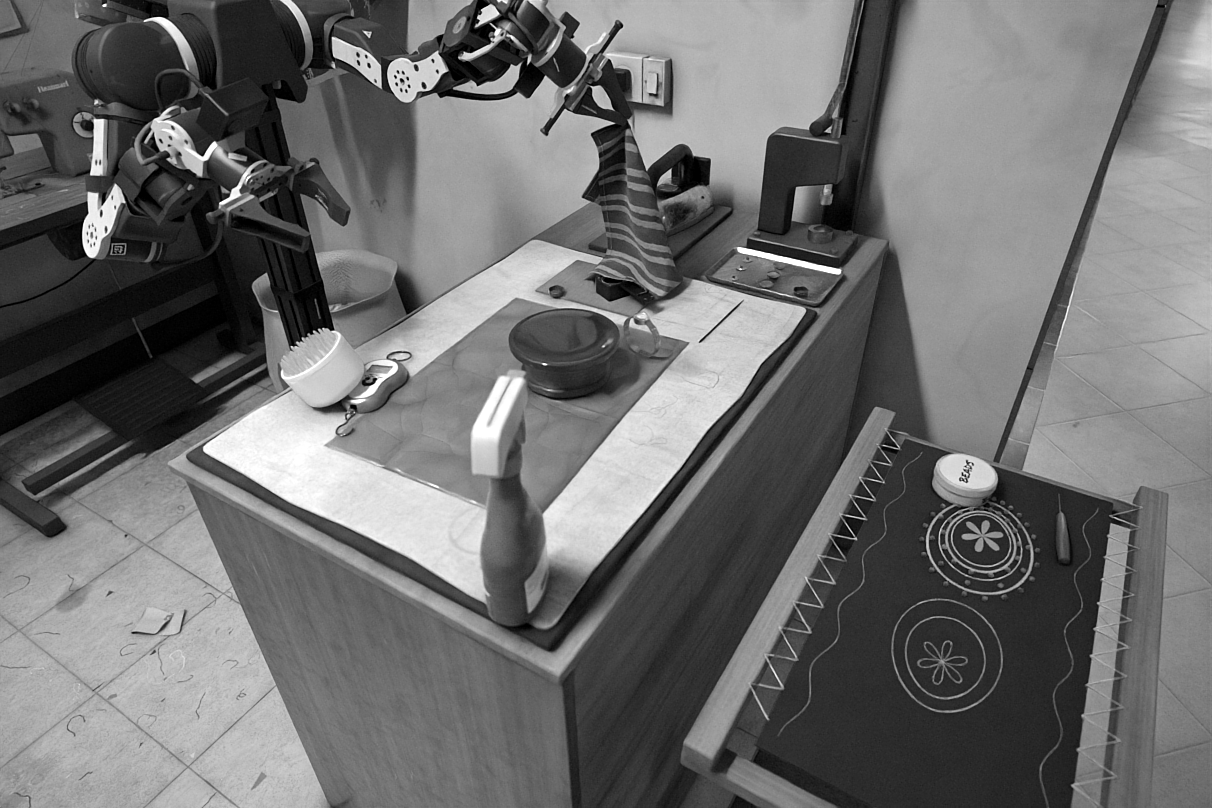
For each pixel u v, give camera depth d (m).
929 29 1.244
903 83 1.304
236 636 1.718
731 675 0.787
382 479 0.893
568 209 1.815
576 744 0.790
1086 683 0.785
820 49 1.346
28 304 2.283
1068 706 0.765
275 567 0.947
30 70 1.802
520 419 0.649
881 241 1.421
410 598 0.780
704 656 1.159
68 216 1.749
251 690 1.607
